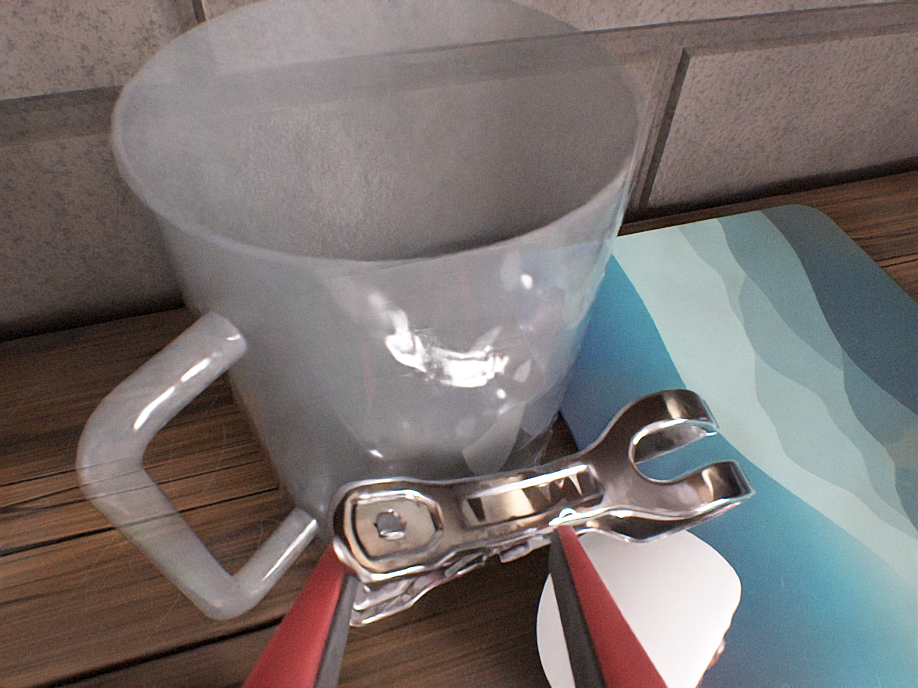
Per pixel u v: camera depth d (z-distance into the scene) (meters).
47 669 0.223
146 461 0.277
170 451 0.280
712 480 0.168
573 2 0.301
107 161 0.289
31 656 0.225
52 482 0.269
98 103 0.275
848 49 0.373
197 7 0.256
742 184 0.432
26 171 0.281
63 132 0.275
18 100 0.260
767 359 0.320
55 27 0.244
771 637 0.234
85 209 0.303
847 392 0.309
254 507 0.265
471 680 0.226
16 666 0.223
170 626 0.234
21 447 0.279
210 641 0.236
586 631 0.119
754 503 0.269
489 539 0.148
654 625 0.196
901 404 0.305
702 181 0.419
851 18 0.363
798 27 0.357
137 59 0.261
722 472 0.171
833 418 0.298
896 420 0.299
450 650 0.232
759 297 0.348
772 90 0.379
